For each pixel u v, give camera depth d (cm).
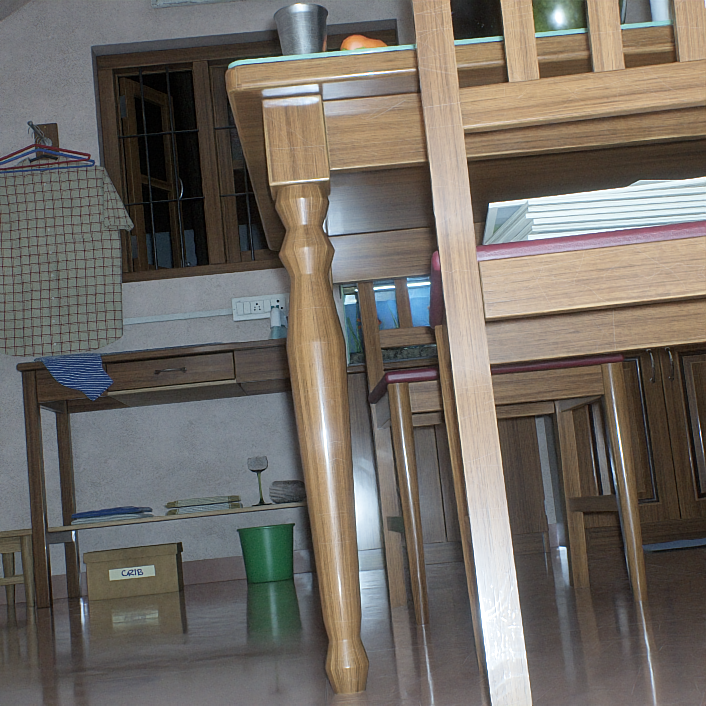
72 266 445.5
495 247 113.5
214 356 399.7
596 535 399.0
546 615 203.9
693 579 245.4
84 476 443.9
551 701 121.0
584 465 396.9
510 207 121.7
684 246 109.4
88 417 446.8
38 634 277.4
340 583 140.4
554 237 113.7
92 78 464.0
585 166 193.0
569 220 118.2
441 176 110.0
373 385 254.0
